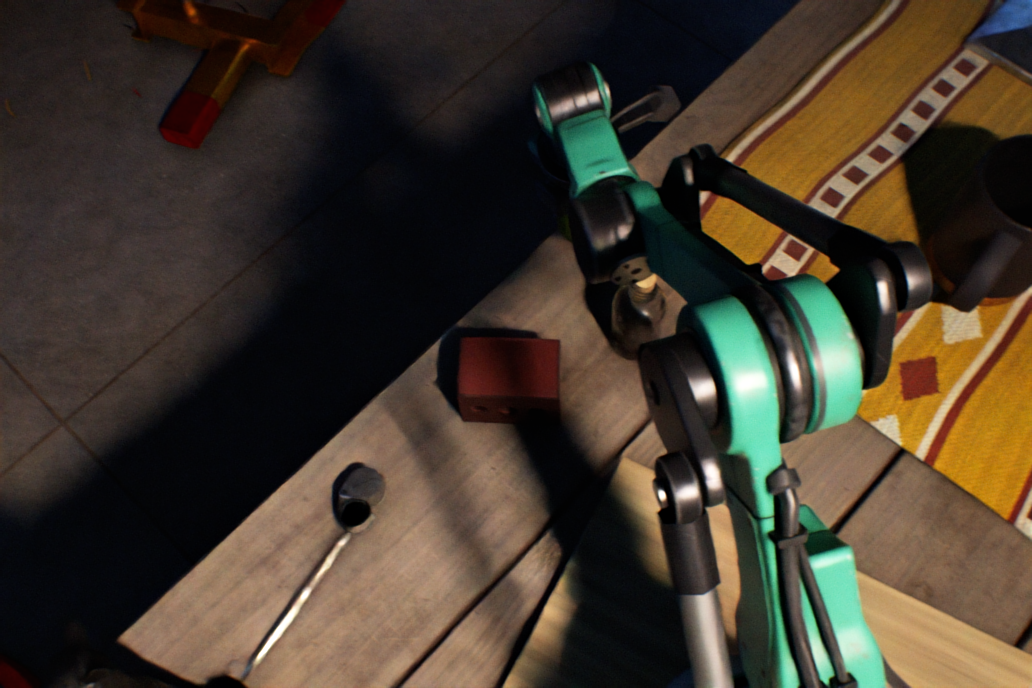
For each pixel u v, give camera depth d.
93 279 1.670
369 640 0.689
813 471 0.726
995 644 0.654
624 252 0.540
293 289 1.643
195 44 1.854
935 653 0.654
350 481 0.720
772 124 0.855
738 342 0.352
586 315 0.790
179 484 1.506
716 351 0.352
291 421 1.542
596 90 0.583
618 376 0.766
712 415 0.364
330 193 1.723
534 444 0.745
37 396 1.583
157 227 1.709
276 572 0.713
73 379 1.592
